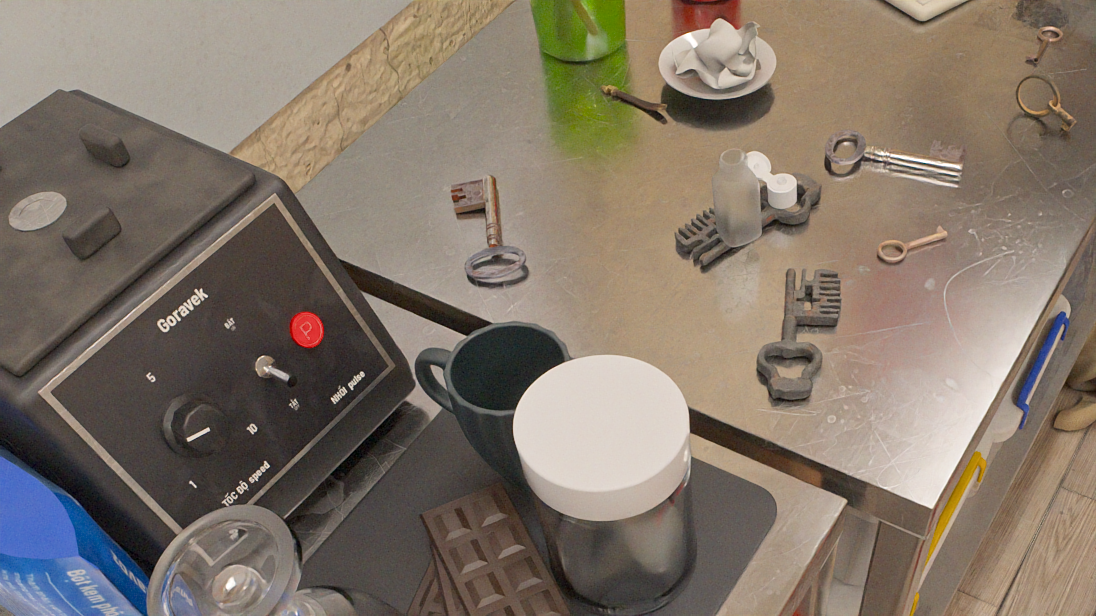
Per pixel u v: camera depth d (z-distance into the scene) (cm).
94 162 68.6
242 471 70.6
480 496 74.2
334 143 114.5
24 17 79.5
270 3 98.5
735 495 77.2
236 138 102.1
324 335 73.0
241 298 67.9
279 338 70.5
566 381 62.9
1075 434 181.8
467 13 124.0
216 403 67.7
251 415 70.2
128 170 68.0
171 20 90.1
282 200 68.7
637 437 60.6
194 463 67.9
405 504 77.3
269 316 69.6
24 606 63.4
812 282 87.3
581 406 61.9
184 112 95.5
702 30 104.2
